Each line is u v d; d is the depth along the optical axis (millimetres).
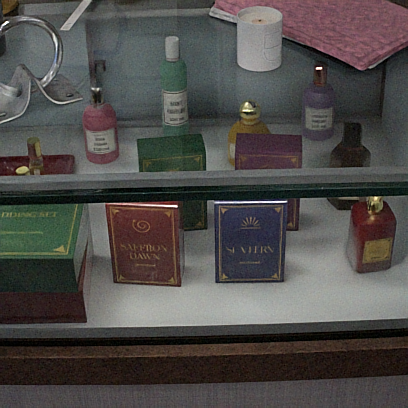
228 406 1094
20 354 1037
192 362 1038
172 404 1090
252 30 1063
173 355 1032
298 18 1167
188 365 1041
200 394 1079
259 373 1051
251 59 1087
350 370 1051
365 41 1108
